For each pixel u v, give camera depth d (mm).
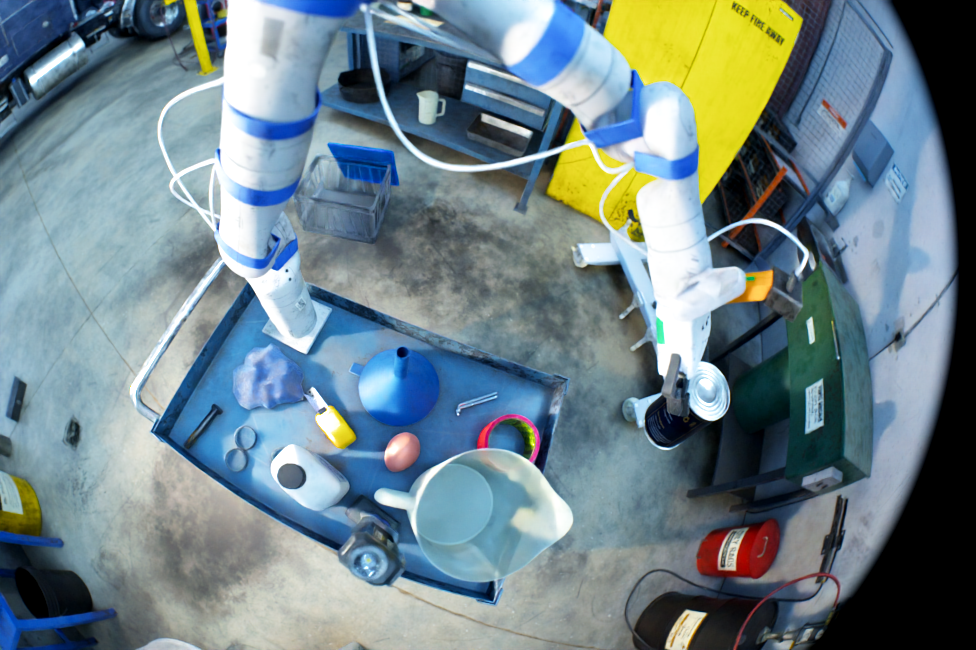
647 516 1067
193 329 1590
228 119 252
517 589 953
